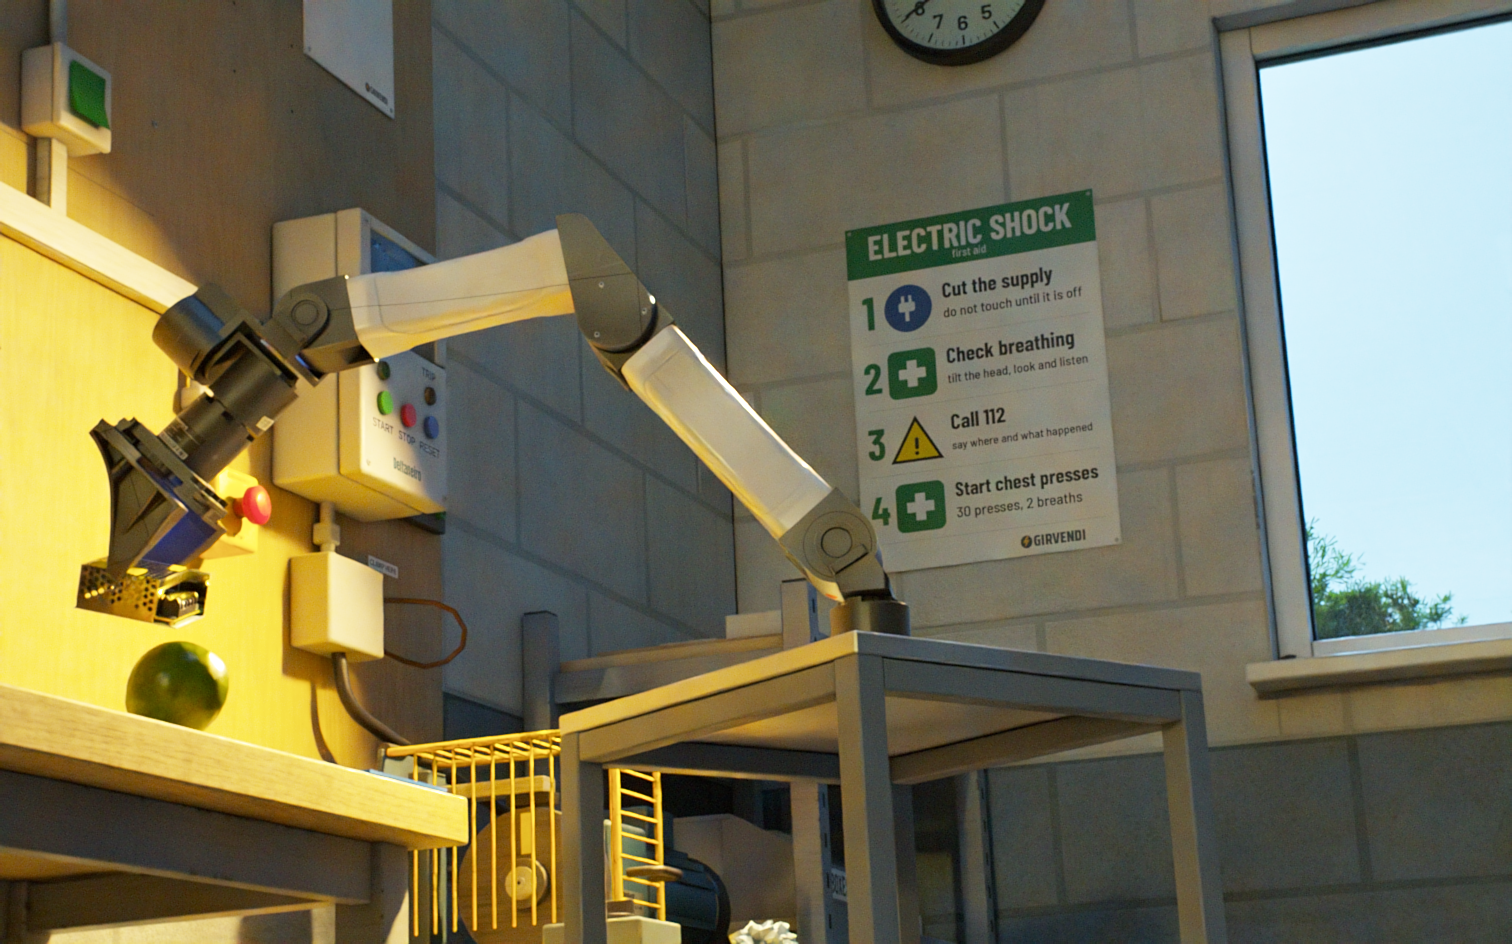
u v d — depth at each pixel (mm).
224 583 2680
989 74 4309
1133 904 3912
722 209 4421
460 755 3224
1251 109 4196
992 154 4273
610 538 3774
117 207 2590
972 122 4299
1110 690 1929
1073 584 4056
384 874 2143
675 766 2088
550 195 3731
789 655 1837
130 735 1756
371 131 3133
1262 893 3852
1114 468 4073
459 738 3227
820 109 4400
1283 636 3982
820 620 4186
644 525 3909
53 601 2401
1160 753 3951
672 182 4221
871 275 4292
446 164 3419
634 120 4095
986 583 4105
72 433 2464
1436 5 4133
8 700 1637
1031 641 4059
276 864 2006
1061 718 2082
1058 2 4297
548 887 2688
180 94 2732
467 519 3331
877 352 4257
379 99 3157
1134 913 3908
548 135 3755
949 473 4165
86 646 2440
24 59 2468
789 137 4408
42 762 1693
